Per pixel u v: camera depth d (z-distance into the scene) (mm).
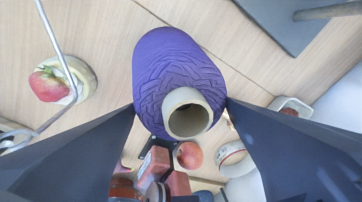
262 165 75
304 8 221
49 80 172
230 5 214
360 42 286
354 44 287
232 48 250
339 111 314
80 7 187
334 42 277
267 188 73
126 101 270
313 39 266
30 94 235
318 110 348
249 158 422
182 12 209
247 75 284
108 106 269
